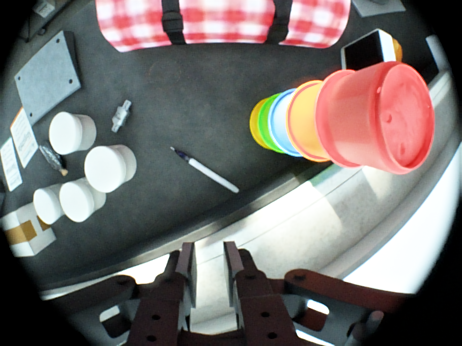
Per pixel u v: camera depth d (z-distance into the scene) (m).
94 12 0.388
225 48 0.415
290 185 0.359
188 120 0.421
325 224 0.285
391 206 0.292
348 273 0.257
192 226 0.385
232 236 0.278
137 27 0.263
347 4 0.238
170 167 0.426
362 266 0.255
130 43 0.299
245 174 0.434
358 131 0.107
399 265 0.199
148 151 0.421
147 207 0.429
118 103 0.411
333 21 0.264
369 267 0.243
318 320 0.058
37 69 0.340
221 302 0.286
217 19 0.268
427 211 0.236
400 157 0.095
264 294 0.060
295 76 0.426
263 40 0.327
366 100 0.096
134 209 0.428
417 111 0.093
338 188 0.282
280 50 0.421
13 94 0.383
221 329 0.255
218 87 0.420
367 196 0.286
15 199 0.405
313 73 0.428
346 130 0.120
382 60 0.289
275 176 0.417
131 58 0.405
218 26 0.282
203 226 0.360
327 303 0.051
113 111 0.411
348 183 0.282
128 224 0.429
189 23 0.272
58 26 1.188
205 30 0.290
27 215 0.338
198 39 0.319
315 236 0.285
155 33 0.283
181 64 0.413
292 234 0.282
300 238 0.284
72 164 0.413
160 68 0.411
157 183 0.426
